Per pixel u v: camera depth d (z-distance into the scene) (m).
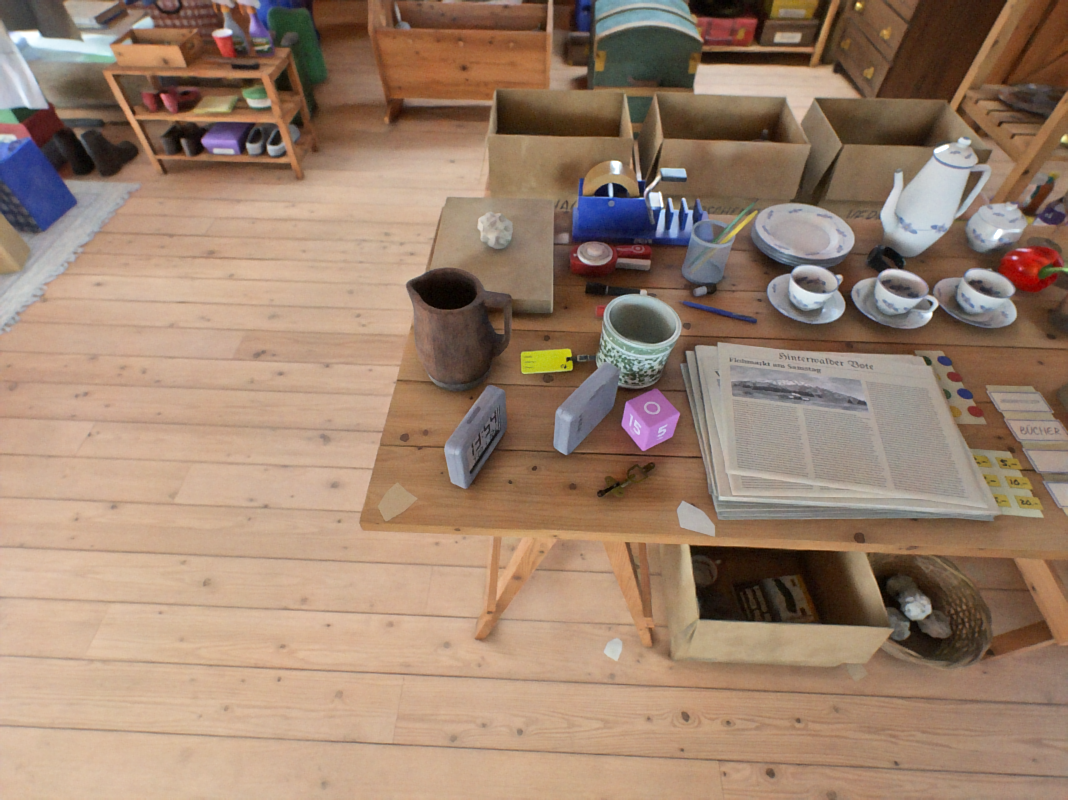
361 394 1.932
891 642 1.315
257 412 1.877
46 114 2.743
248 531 1.607
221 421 1.852
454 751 1.275
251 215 2.594
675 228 1.217
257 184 2.762
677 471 0.856
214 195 2.697
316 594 1.497
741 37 3.632
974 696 1.356
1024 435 0.903
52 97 3.173
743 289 1.126
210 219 2.570
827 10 3.719
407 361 0.994
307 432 1.828
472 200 1.255
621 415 0.923
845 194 1.616
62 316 2.159
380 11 2.840
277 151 2.701
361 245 2.459
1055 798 1.230
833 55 3.713
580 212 1.177
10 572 1.526
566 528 0.795
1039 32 2.741
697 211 1.195
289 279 2.310
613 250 1.153
